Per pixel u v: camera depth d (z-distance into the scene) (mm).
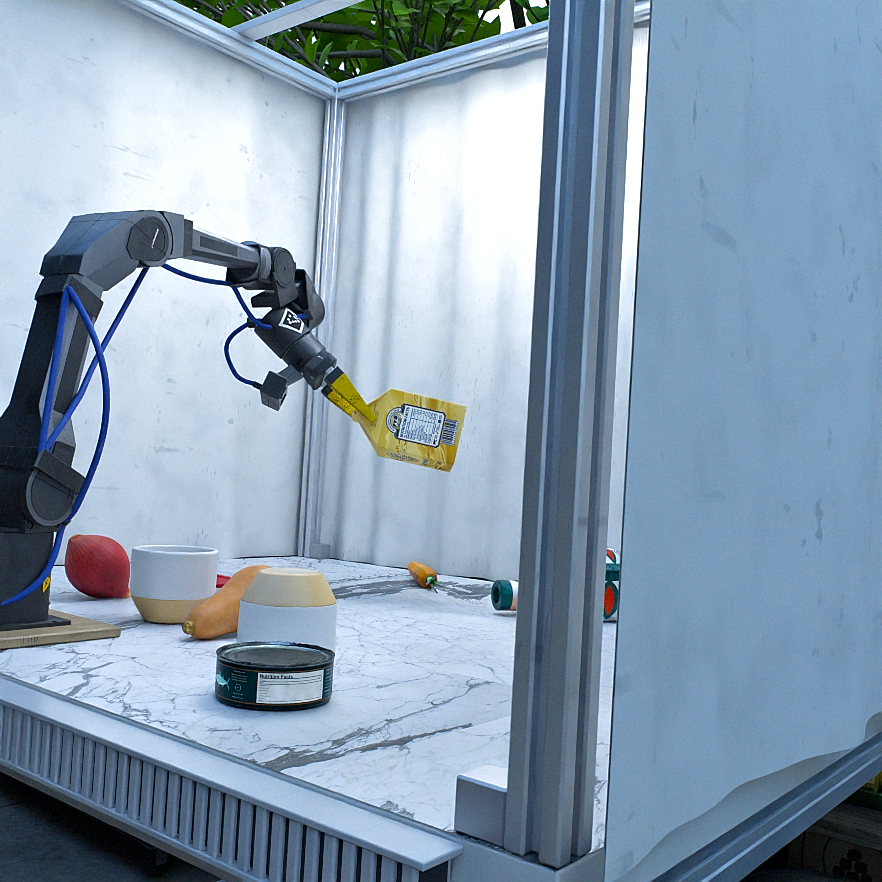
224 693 665
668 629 459
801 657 607
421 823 464
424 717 663
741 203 529
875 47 674
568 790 420
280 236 1782
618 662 405
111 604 1088
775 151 574
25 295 1404
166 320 1596
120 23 1506
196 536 1647
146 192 1550
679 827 510
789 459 590
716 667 510
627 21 445
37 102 1412
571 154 441
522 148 1593
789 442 590
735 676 541
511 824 431
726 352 514
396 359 1728
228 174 1673
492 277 1624
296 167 1802
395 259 1747
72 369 908
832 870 1750
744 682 553
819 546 623
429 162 1722
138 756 557
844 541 642
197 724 612
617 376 1444
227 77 1670
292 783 520
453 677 800
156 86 1560
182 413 1626
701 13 471
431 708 689
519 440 1566
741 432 540
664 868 497
